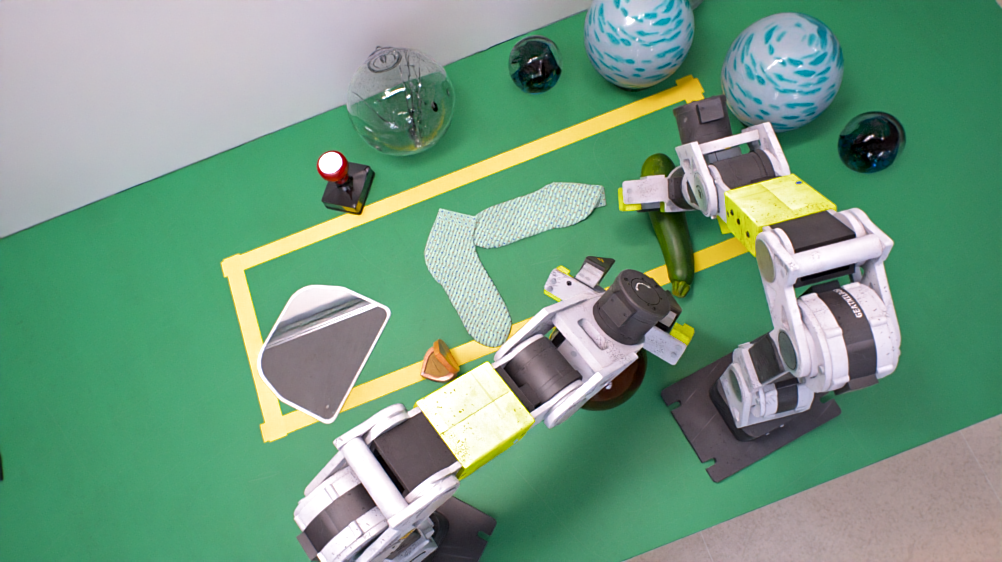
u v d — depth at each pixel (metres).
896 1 1.008
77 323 1.008
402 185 1.013
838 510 1.462
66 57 0.814
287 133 1.063
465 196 0.996
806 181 0.943
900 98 0.963
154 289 1.010
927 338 0.864
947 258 0.891
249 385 0.950
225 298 0.993
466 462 0.529
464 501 0.871
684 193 0.785
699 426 0.856
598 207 0.967
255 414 0.936
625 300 0.605
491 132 1.022
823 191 0.936
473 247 0.965
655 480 0.852
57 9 0.755
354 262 0.986
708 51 1.020
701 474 0.848
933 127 0.945
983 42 0.973
